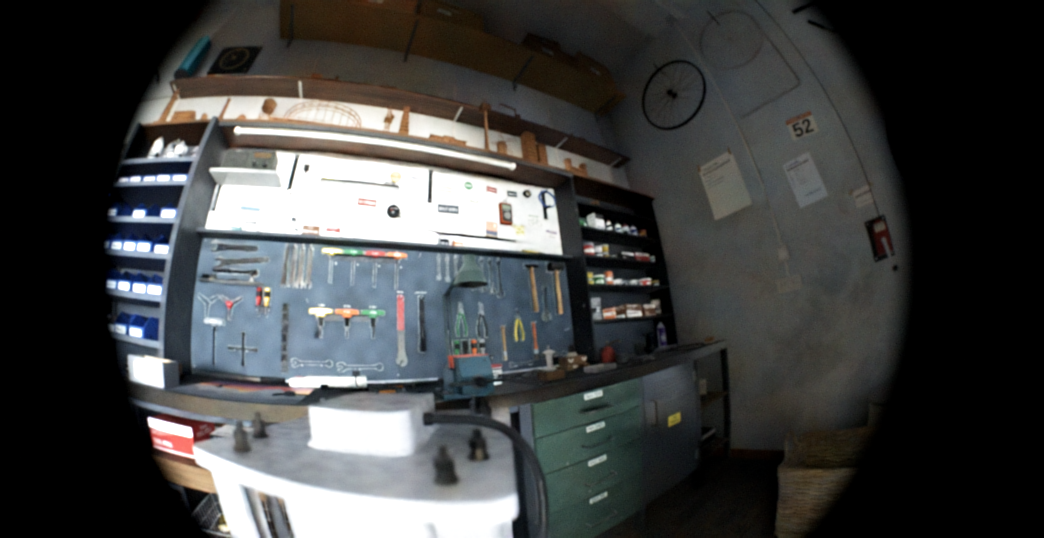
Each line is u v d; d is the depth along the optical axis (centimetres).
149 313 73.2
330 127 120.3
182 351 75.3
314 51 146.8
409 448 34.6
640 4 181.4
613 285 182.0
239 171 100.9
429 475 27.3
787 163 130.3
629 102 250.1
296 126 112.0
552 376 110.0
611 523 92.7
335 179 132.9
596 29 212.8
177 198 83.2
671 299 208.7
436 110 171.0
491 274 162.1
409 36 166.5
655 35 212.0
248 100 120.1
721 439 148.9
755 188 152.4
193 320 86.4
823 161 108.1
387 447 33.4
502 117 183.6
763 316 145.8
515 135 202.9
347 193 139.2
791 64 112.7
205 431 55.7
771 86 130.7
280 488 20.2
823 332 108.8
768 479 101.0
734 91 157.1
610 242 215.0
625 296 212.1
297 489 20.4
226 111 112.0
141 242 62.1
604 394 107.1
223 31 111.5
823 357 106.4
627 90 251.3
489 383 77.0
